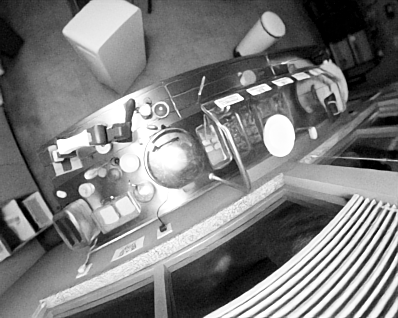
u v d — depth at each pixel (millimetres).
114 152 945
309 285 244
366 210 298
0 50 920
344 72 2383
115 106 894
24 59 1195
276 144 574
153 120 967
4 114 1178
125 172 931
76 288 567
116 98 1603
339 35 1808
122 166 867
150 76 1646
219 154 1119
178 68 1701
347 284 206
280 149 579
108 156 891
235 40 1787
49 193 1573
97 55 822
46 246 1600
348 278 209
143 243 749
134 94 911
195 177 741
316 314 195
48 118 1436
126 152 913
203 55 1736
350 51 1999
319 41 2135
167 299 436
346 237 281
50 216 1506
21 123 1345
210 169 1057
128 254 704
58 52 1309
